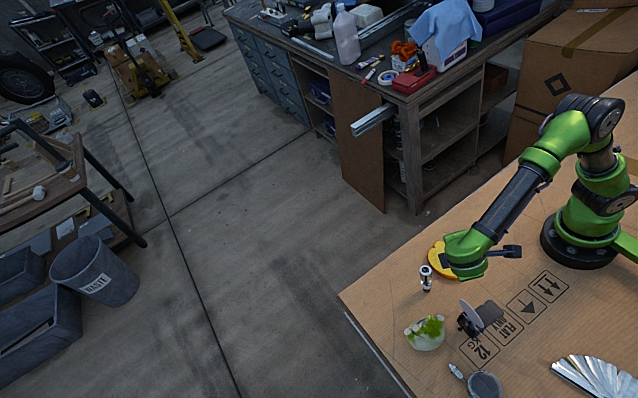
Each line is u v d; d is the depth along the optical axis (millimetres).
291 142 3120
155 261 2574
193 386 1868
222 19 6136
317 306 1988
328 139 3004
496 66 2104
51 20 6352
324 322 1914
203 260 2454
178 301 2274
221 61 4823
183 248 2587
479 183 2263
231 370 1874
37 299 2358
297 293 2078
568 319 815
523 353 794
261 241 2428
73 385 2069
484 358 809
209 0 7323
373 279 1017
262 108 3659
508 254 622
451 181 2335
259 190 2797
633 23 1494
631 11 1551
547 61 1620
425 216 2203
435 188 2179
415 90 1562
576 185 787
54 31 6435
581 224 816
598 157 629
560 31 1610
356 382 1672
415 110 1649
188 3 6729
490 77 2191
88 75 5997
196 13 6898
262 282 2197
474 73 1777
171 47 5860
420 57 1497
